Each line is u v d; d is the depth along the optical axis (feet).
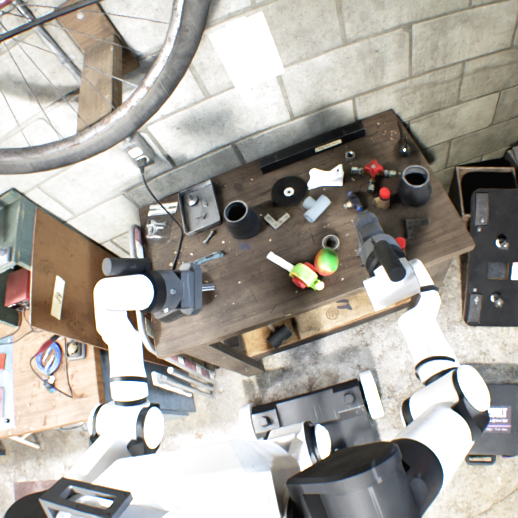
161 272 2.551
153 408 2.194
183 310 2.840
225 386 5.902
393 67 3.386
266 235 3.705
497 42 3.254
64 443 6.302
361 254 2.675
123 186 3.982
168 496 1.203
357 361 5.461
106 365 4.104
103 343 4.057
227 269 3.684
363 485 1.008
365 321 5.154
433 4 2.795
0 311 4.214
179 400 5.470
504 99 4.065
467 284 4.954
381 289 2.304
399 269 2.182
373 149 3.735
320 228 3.562
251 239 3.737
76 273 4.056
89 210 4.174
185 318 3.609
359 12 2.790
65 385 3.871
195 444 5.652
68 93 2.816
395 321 5.519
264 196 3.895
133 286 2.202
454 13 2.913
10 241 3.319
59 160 1.974
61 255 3.906
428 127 4.292
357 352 5.513
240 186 4.039
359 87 3.545
